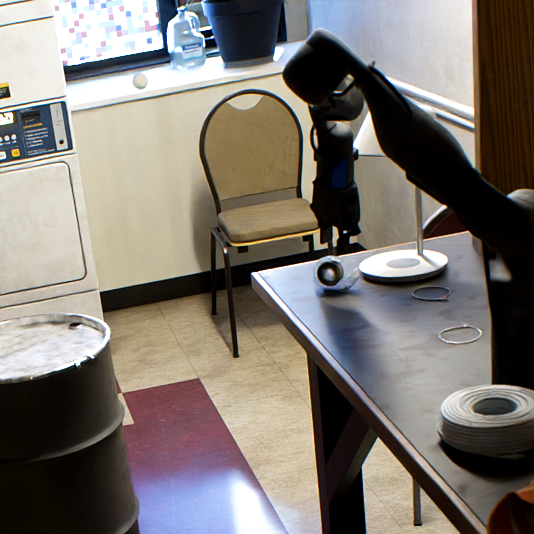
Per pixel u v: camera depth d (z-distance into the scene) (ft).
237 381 15.184
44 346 10.577
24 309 16.228
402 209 16.110
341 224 8.195
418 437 6.466
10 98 15.084
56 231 15.826
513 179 8.656
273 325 16.733
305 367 15.233
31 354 10.450
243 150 16.229
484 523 5.588
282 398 14.503
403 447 6.400
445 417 6.255
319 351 7.766
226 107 16.093
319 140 7.822
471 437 6.106
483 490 5.858
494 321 6.608
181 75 17.727
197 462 13.343
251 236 15.363
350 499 9.654
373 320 8.090
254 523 11.944
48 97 15.131
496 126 8.483
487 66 8.304
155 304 18.332
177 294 18.386
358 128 17.270
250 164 16.274
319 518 11.826
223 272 18.325
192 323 17.327
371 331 7.921
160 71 18.382
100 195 17.645
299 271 9.248
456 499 5.819
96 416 10.263
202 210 17.908
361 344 7.751
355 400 7.137
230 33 17.262
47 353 10.408
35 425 10.028
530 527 5.459
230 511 12.238
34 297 16.173
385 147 6.540
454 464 6.136
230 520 12.074
